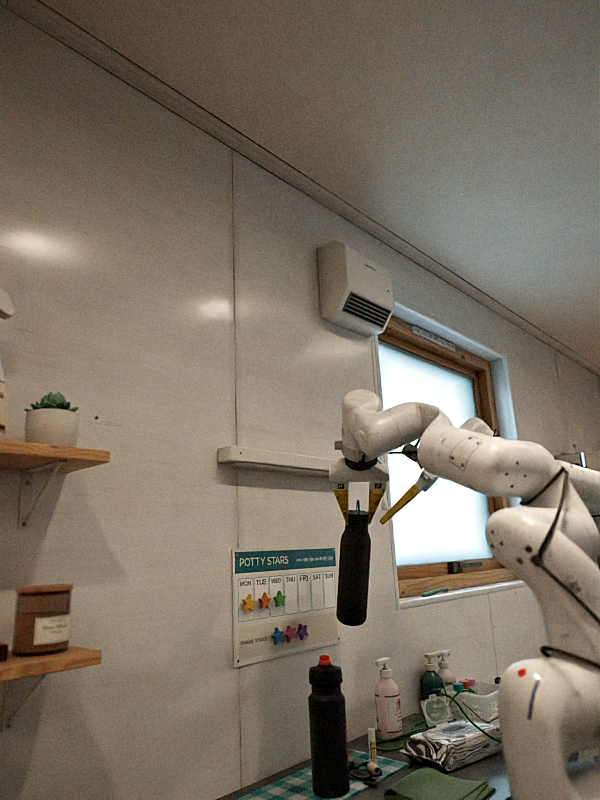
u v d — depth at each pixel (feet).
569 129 5.035
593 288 8.262
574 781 1.954
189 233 4.435
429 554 6.887
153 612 3.551
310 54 4.160
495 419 8.655
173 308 4.165
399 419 3.362
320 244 5.719
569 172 5.625
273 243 5.172
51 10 3.735
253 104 4.601
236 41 4.028
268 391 4.725
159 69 4.232
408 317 7.077
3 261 3.309
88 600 3.268
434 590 6.192
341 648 4.736
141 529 3.608
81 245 3.710
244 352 4.611
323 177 5.540
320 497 4.932
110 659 3.292
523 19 3.954
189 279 4.337
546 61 4.309
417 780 3.637
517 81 4.485
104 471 3.504
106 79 4.143
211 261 4.548
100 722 3.178
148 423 3.807
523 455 2.629
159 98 4.432
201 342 4.296
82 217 3.758
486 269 7.548
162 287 4.130
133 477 3.642
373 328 5.765
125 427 3.673
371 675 4.945
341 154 5.228
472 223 6.448
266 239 5.111
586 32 4.077
